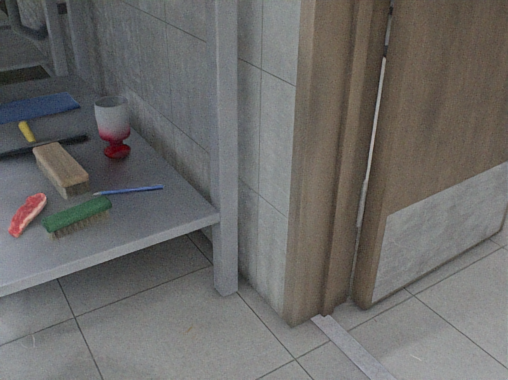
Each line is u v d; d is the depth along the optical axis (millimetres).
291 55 788
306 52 754
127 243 910
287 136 858
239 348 987
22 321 1039
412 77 820
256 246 1069
